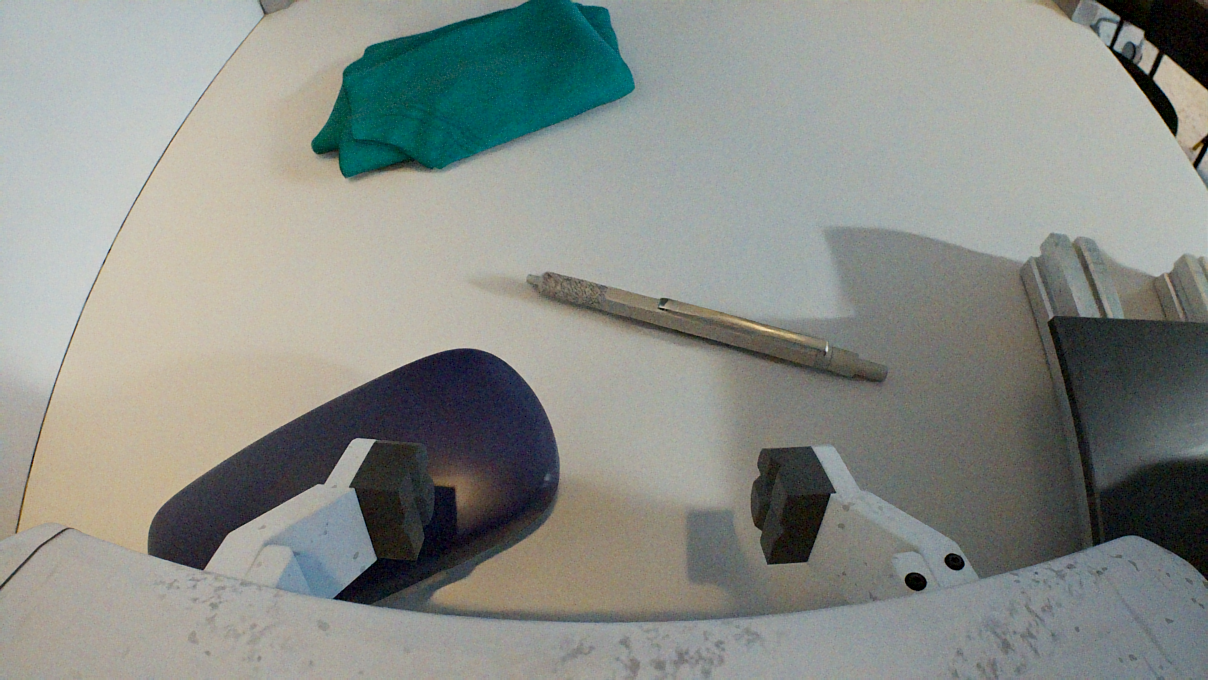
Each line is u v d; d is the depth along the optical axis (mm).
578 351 196
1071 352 140
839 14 293
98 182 238
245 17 353
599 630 53
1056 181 220
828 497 87
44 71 175
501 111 238
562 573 161
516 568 162
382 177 247
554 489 150
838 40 278
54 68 182
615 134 246
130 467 185
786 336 179
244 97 308
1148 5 919
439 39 264
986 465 162
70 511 175
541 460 148
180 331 217
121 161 255
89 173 229
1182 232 200
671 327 192
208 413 195
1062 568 53
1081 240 168
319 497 81
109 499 178
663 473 173
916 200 217
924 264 202
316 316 213
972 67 267
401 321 208
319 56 317
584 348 196
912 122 242
